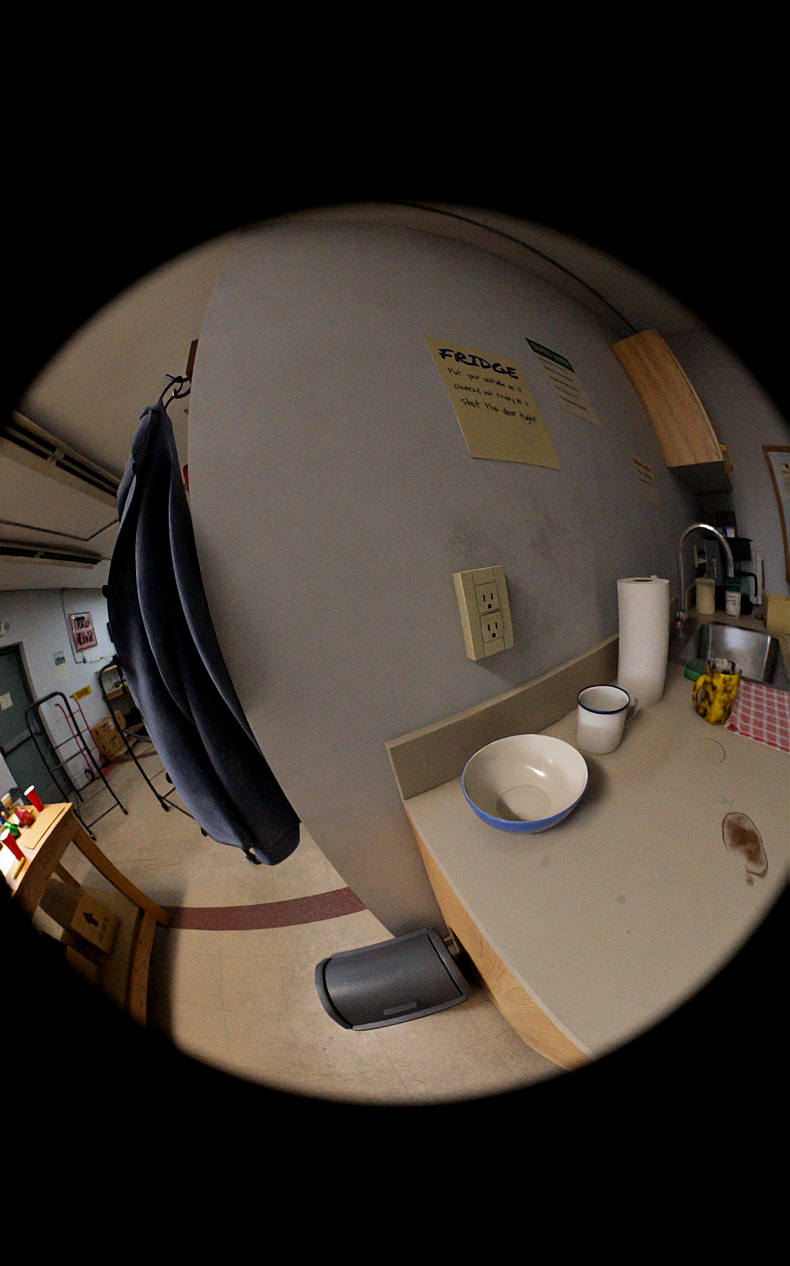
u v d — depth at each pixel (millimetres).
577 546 409
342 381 239
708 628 554
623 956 62
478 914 170
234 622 267
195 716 274
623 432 438
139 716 260
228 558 252
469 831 280
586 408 375
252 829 307
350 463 272
